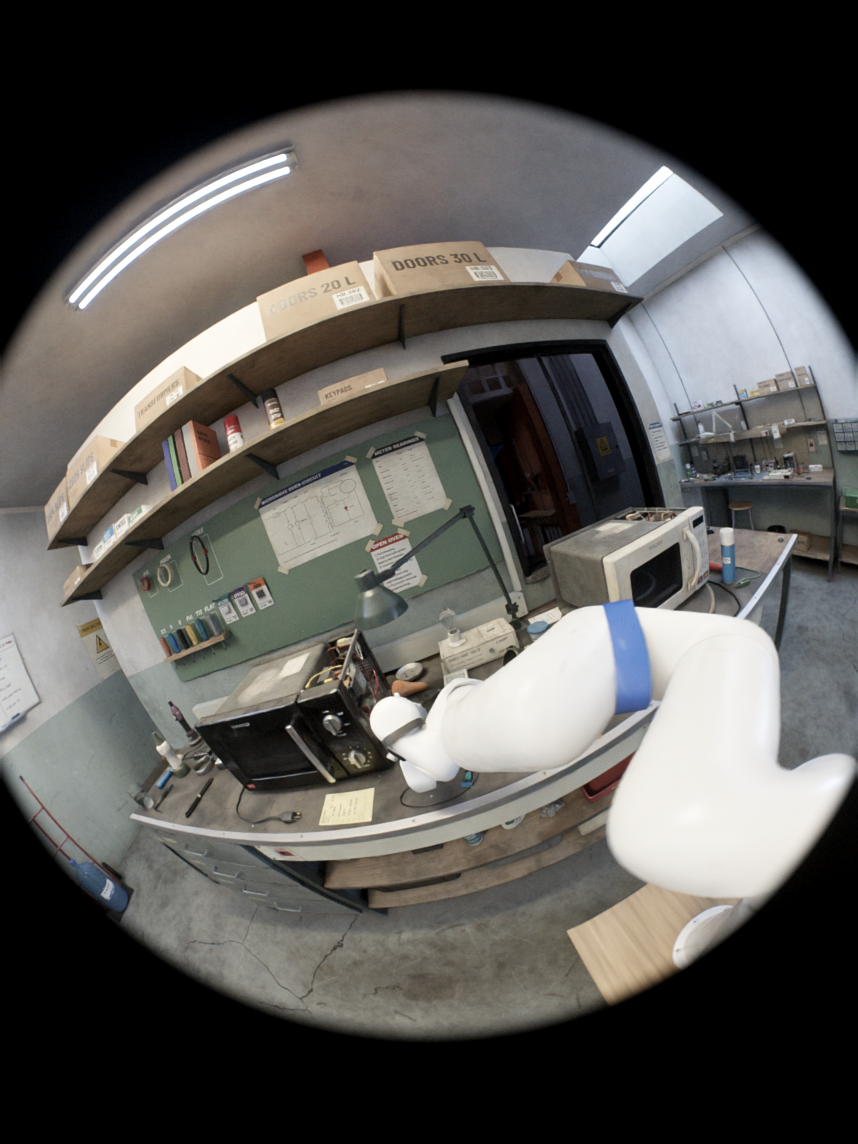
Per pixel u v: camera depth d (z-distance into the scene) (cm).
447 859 57.3
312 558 103.4
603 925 12.7
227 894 57.2
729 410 160.0
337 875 55.1
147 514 67.7
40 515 90.2
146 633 98.9
